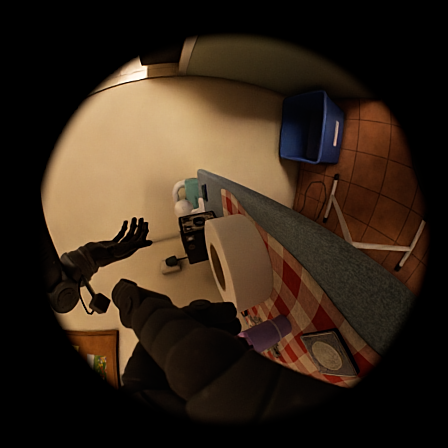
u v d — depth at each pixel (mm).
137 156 529
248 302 154
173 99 454
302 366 117
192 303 76
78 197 450
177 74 374
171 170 642
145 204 664
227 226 169
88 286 124
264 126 706
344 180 660
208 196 408
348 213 689
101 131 373
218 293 504
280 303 153
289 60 265
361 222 615
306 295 108
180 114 511
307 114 688
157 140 535
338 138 560
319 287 93
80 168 396
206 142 640
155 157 573
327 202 823
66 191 392
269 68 354
